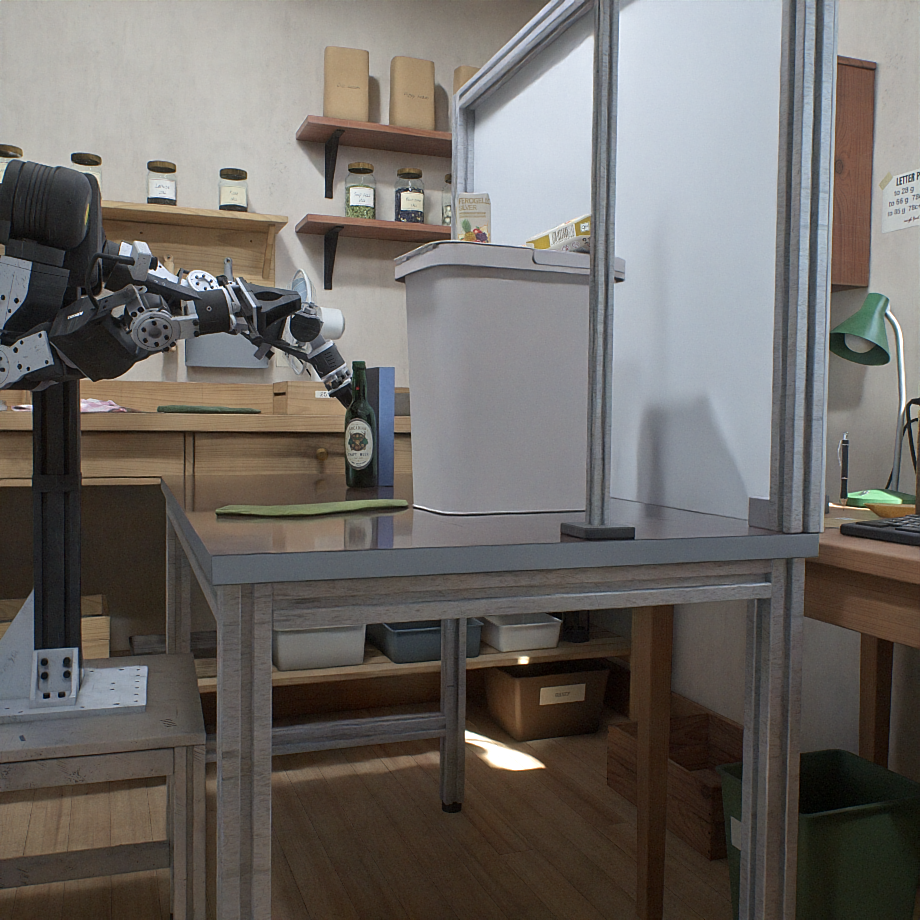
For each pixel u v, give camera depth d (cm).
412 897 174.6
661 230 136.5
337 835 200.2
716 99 123.8
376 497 145.6
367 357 284.6
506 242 191.6
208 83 264.8
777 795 106.4
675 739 234.6
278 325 169.5
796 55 103.2
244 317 120.1
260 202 271.4
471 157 208.7
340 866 186.4
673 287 133.6
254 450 216.0
